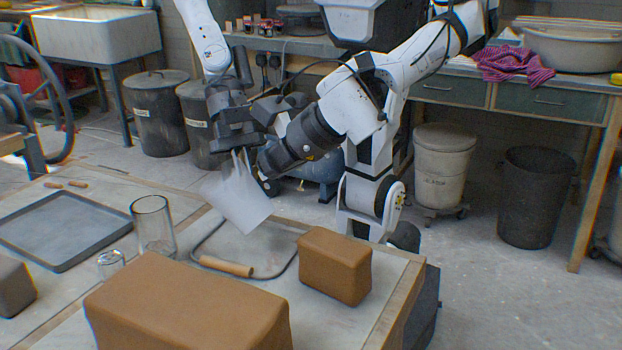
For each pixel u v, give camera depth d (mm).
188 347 654
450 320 1867
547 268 2136
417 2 1199
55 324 879
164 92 3009
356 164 1470
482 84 1944
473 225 2452
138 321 693
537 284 2043
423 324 1625
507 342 1762
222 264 995
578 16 2269
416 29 1249
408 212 2573
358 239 1107
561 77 1817
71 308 917
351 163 1451
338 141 823
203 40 1026
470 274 2110
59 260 1042
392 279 978
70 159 3230
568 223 2452
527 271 2120
